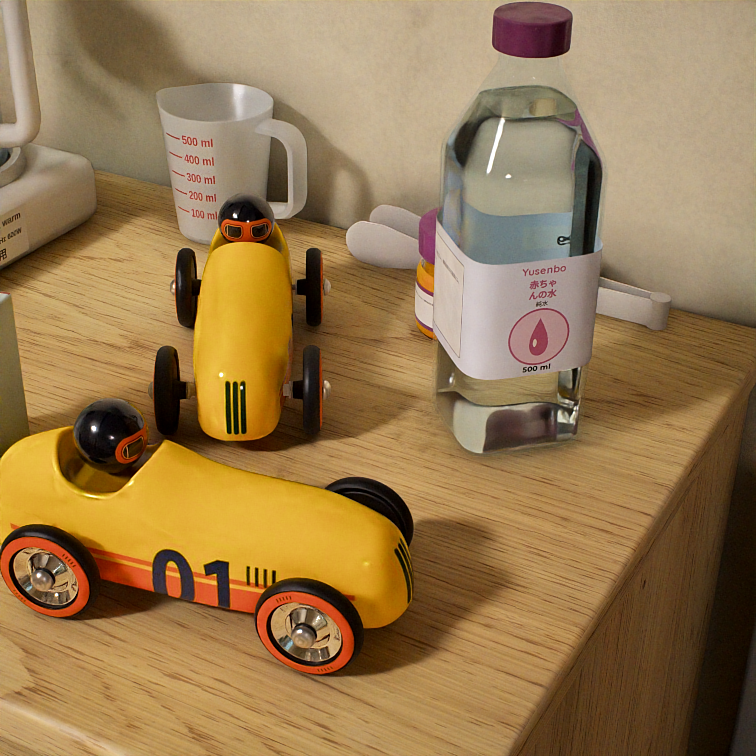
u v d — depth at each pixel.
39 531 0.558
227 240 0.747
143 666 0.555
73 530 0.572
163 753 0.516
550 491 0.661
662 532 0.660
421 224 0.762
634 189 0.806
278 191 0.930
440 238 0.663
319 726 0.529
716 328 0.799
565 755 0.636
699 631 0.883
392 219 0.872
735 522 0.875
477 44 0.813
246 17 0.880
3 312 0.605
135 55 0.936
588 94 0.793
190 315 0.774
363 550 0.547
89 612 0.583
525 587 0.600
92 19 0.940
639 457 0.686
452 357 0.670
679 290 0.821
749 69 0.743
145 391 0.733
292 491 0.559
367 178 0.891
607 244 0.830
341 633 0.533
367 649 0.565
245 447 0.690
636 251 0.823
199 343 0.687
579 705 0.635
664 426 0.710
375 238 0.850
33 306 0.812
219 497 0.558
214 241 0.767
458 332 0.656
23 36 0.779
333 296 0.828
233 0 0.879
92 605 0.587
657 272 0.823
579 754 0.661
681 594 0.793
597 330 0.796
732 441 0.813
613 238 0.827
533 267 0.630
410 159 0.869
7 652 0.561
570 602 0.592
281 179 0.924
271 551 0.549
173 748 0.518
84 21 0.944
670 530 0.718
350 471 0.673
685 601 0.810
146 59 0.933
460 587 0.599
